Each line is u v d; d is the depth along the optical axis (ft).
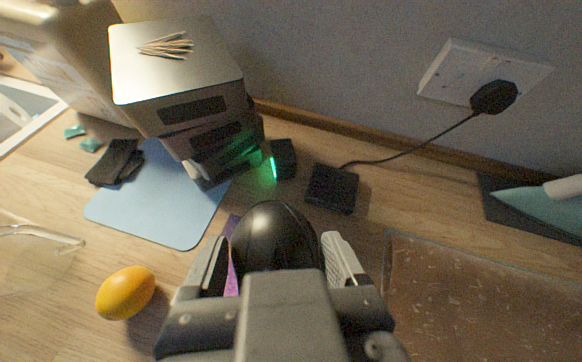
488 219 1.391
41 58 1.143
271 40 1.301
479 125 1.378
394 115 1.499
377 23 1.074
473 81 1.070
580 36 0.906
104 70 1.216
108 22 1.165
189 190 1.340
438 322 0.991
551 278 1.215
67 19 1.006
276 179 1.402
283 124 1.715
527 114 1.235
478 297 1.041
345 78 1.371
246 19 1.240
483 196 1.482
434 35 1.048
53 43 1.016
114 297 0.852
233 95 0.864
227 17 1.261
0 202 1.221
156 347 0.235
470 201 1.467
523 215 1.411
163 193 1.316
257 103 1.691
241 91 0.866
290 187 1.417
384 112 1.501
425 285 1.042
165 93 0.746
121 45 0.875
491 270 1.076
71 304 1.000
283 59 1.384
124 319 0.891
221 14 1.257
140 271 0.959
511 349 0.965
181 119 0.850
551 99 1.136
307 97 1.584
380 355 0.237
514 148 1.446
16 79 1.751
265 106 1.693
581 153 1.340
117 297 0.855
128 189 1.312
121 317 0.866
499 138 1.415
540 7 0.869
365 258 1.213
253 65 1.486
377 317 0.283
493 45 1.015
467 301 1.041
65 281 1.045
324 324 0.202
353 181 1.365
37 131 1.518
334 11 1.083
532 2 0.864
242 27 1.285
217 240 0.444
